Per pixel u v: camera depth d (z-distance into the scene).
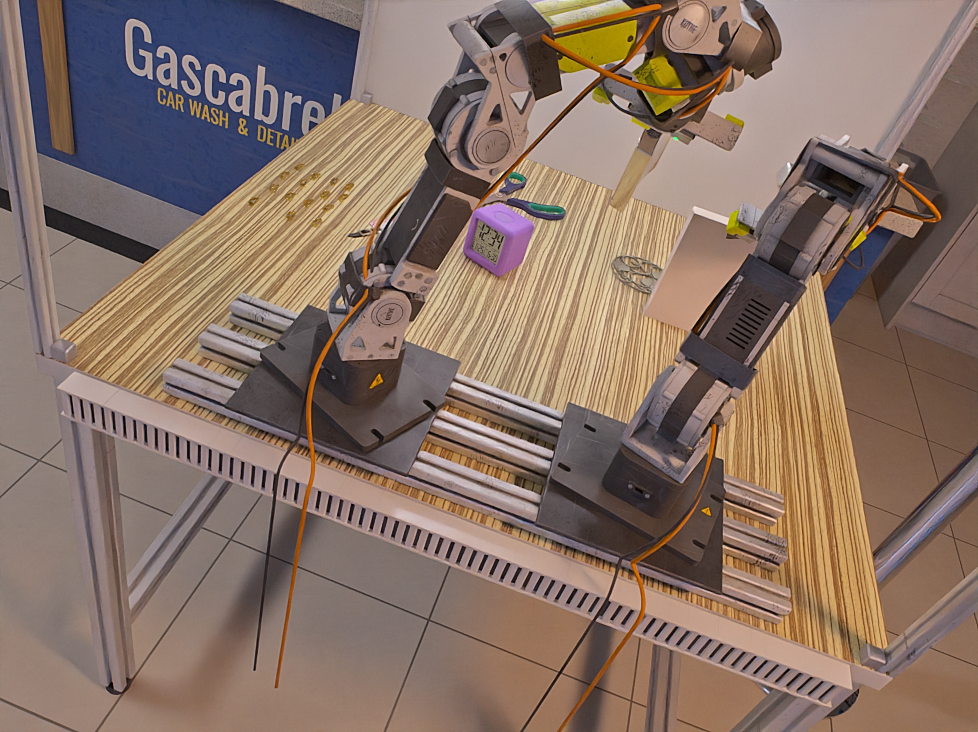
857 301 3.273
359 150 1.375
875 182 0.701
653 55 0.680
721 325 0.766
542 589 0.811
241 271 1.029
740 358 0.760
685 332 1.207
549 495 0.823
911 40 1.251
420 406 0.860
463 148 0.689
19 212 0.718
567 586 0.798
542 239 1.308
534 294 1.174
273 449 0.822
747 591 0.803
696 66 0.700
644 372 1.099
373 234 0.778
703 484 0.721
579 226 1.378
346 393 0.822
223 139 1.878
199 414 0.827
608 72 0.614
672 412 0.762
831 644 0.819
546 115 1.473
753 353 0.755
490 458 0.876
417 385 0.884
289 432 0.799
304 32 1.667
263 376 0.843
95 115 1.934
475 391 0.926
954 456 2.590
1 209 2.242
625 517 0.816
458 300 1.110
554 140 1.498
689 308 1.187
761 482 0.987
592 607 0.813
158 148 1.943
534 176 1.483
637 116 0.760
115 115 1.918
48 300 0.794
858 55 1.283
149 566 1.309
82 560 1.089
